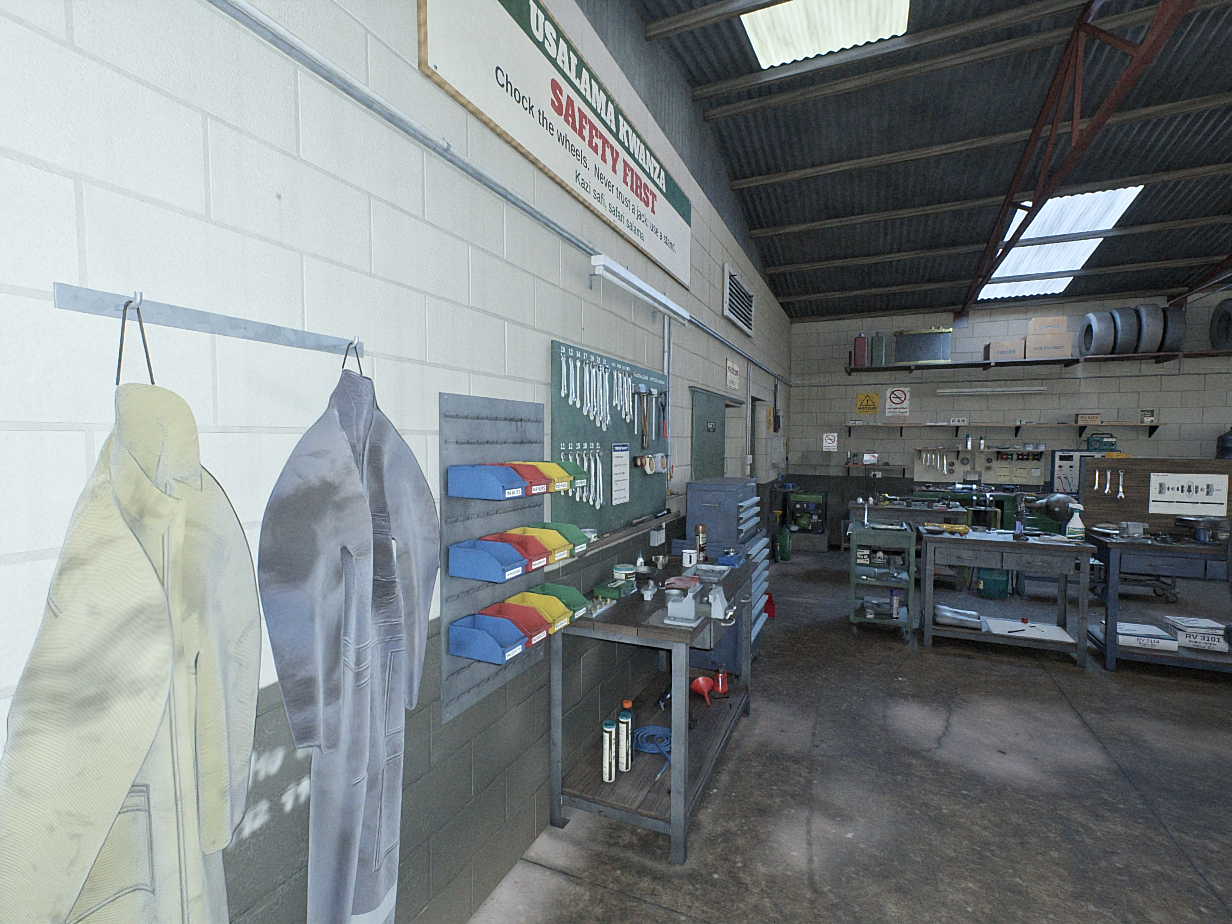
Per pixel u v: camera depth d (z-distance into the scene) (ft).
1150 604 19.265
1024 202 18.752
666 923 6.453
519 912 6.590
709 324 15.220
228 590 3.675
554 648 7.903
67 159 3.147
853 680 12.921
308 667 4.402
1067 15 12.241
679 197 12.443
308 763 4.557
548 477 6.503
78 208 3.198
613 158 9.315
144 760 3.190
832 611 18.072
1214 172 16.421
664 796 7.820
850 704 11.754
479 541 6.207
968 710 11.565
